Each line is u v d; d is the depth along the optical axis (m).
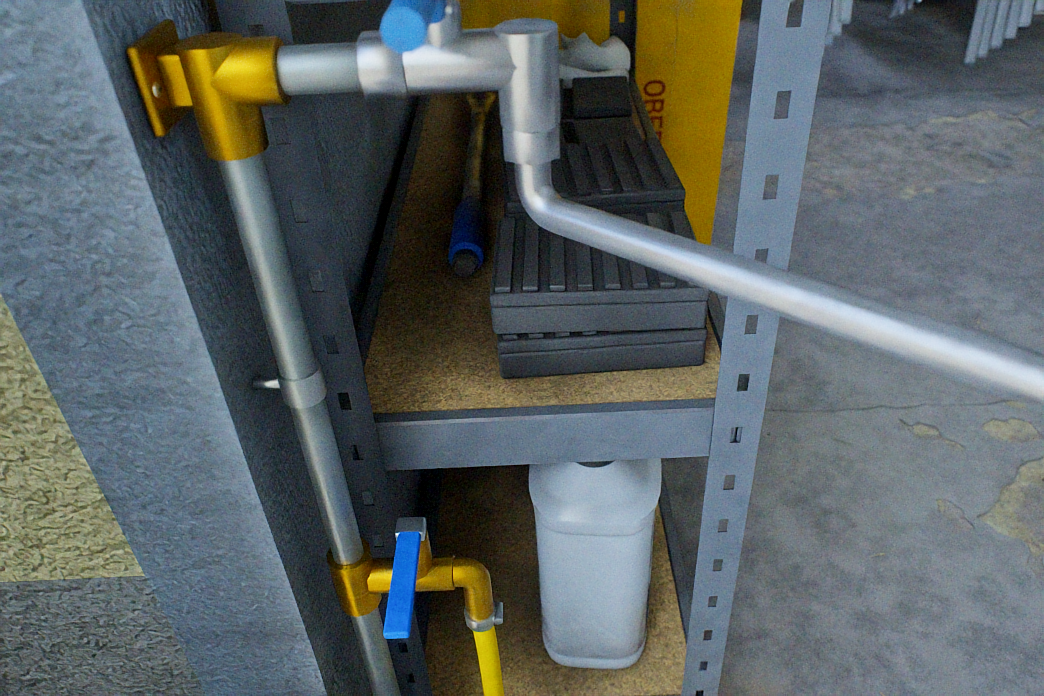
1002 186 1.995
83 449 0.452
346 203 0.745
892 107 2.453
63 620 0.543
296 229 0.495
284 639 0.559
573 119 1.003
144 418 0.439
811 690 0.960
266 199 0.402
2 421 0.439
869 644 1.005
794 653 1.000
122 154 0.350
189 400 0.432
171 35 0.374
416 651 0.757
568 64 1.104
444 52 0.355
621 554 0.748
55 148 0.348
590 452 0.612
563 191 0.713
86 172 0.355
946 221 1.866
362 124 0.829
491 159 0.977
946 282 1.659
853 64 2.793
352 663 0.684
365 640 0.611
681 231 0.644
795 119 0.459
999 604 1.043
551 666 0.870
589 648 0.839
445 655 0.887
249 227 0.405
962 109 2.414
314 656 0.572
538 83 0.361
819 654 0.998
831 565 1.104
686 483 1.240
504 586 0.957
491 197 0.893
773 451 1.287
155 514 0.483
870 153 2.195
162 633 0.553
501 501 1.066
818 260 1.753
